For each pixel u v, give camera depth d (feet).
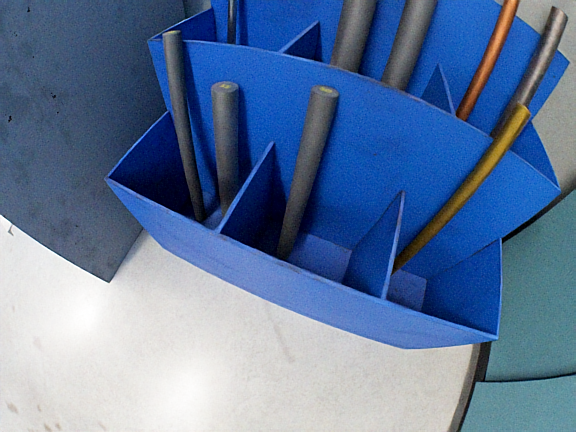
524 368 0.745
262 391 1.340
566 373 0.404
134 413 1.150
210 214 1.856
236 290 1.701
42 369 1.146
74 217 1.161
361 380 1.377
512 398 0.670
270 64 0.839
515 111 0.499
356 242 1.627
